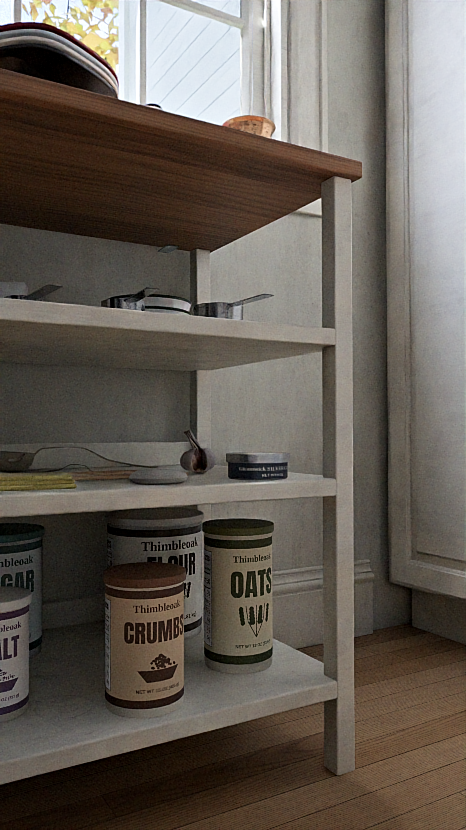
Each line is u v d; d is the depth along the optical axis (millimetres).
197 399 1295
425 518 1448
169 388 1325
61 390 1217
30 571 1010
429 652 1419
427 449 1445
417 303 1474
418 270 1472
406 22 1518
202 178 940
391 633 1552
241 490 845
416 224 1478
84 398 1238
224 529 946
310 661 994
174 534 1084
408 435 1499
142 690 798
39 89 714
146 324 784
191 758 963
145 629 800
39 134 799
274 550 1442
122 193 999
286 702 873
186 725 800
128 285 1285
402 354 1511
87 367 1242
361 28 1593
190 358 1088
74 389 1229
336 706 915
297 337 893
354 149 1575
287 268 1473
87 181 951
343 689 919
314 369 1505
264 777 910
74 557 1223
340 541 921
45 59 762
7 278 1173
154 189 983
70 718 799
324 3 1508
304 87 1489
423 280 1459
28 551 1006
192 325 814
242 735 1035
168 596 814
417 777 909
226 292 1394
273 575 1429
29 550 1008
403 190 1513
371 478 1583
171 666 815
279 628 1423
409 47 1515
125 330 781
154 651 802
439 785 889
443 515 1404
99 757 746
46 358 1083
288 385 1468
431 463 1434
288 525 1461
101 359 1100
